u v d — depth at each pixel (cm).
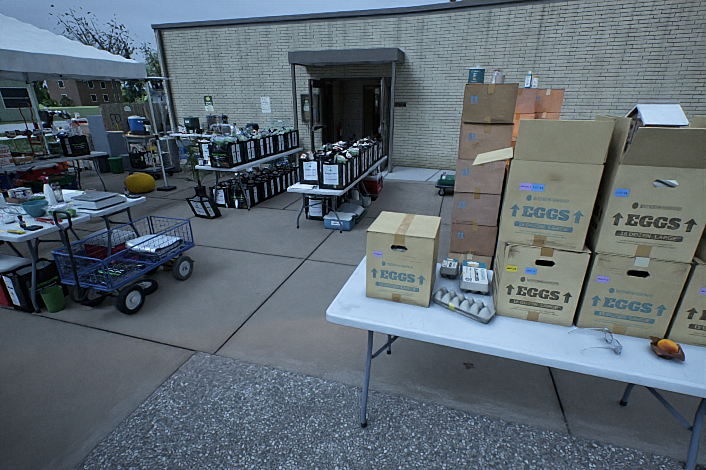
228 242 451.9
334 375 235.9
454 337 156.2
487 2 741.8
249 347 262.4
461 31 782.9
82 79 679.0
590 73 707.9
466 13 767.7
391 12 823.1
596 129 131.9
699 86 646.0
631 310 152.9
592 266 152.0
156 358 251.5
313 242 451.6
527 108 465.8
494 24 751.9
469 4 756.9
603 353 146.3
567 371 239.1
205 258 407.2
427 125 880.9
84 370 240.5
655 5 636.4
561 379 232.4
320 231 488.5
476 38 774.6
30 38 512.7
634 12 651.4
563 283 157.0
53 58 488.7
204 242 452.0
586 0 675.2
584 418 204.2
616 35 672.4
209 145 522.8
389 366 243.8
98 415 206.5
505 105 290.0
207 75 1013.5
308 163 474.3
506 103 289.3
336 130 1158.3
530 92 458.6
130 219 371.3
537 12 713.6
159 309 309.5
